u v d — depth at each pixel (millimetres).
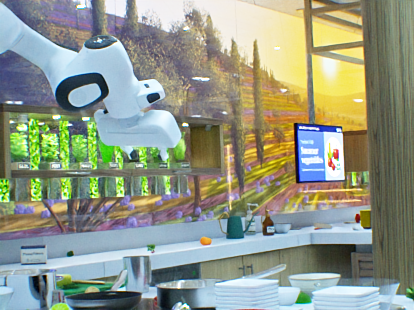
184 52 5779
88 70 1883
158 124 1955
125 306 2449
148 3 5489
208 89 5987
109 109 1961
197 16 5924
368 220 3794
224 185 6087
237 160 6240
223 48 6166
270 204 6583
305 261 6137
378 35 3647
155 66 5516
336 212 7469
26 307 2568
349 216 7673
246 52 6415
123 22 5279
